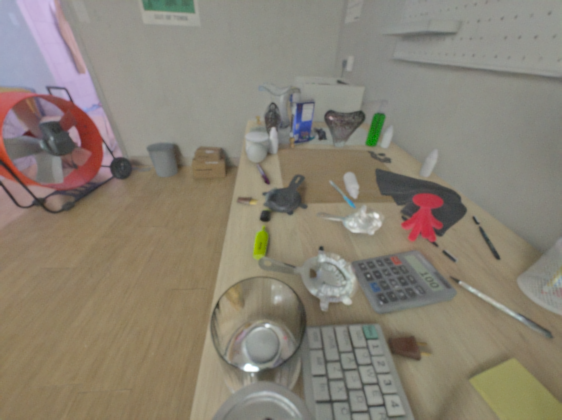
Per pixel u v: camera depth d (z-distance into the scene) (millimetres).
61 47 3507
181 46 1772
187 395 829
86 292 1146
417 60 845
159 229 1548
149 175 2157
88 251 1365
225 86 1959
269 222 514
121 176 2013
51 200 1768
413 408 256
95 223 1572
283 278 392
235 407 145
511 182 554
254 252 421
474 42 620
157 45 1758
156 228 1555
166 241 1459
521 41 508
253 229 493
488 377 275
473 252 463
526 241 523
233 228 493
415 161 837
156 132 2154
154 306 1100
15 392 816
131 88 1921
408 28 748
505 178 567
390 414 231
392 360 276
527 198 520
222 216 1692
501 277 413
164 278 1232
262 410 144
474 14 619
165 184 2034
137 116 2057
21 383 838
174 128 2142
